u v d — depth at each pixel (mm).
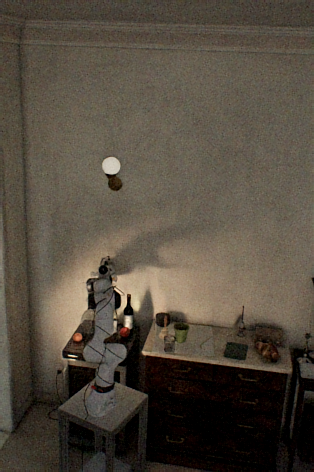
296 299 3690
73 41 3422
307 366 3480
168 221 3688
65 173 3719
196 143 3491
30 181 3785
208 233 3662
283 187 3474
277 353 3412
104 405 3033
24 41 3484
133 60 3405
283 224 3548
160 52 3360
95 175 3684
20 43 3492
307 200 3472
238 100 3362
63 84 3533
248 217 3577
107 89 3490
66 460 3174
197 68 3349
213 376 3471
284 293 3693
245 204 3554
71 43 3433
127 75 3440
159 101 3453
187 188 3593
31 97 3599
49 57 3496
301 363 3513
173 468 3673
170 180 3598
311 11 2400
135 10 2668
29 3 2555
